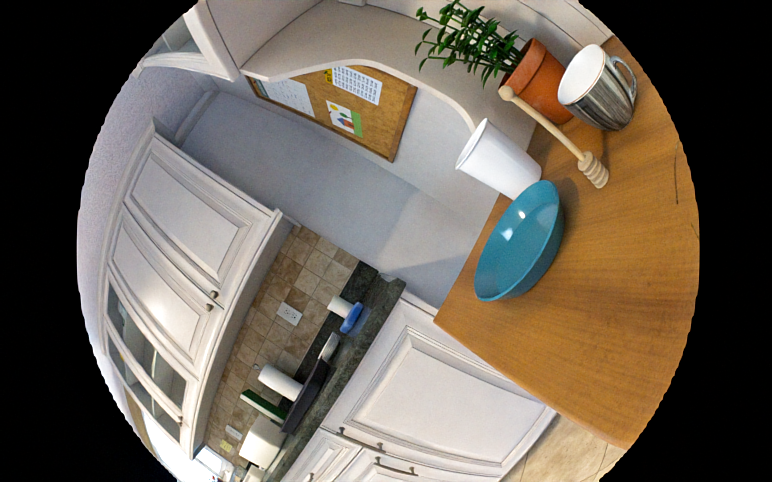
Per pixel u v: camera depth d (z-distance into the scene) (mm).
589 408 93
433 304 1412
